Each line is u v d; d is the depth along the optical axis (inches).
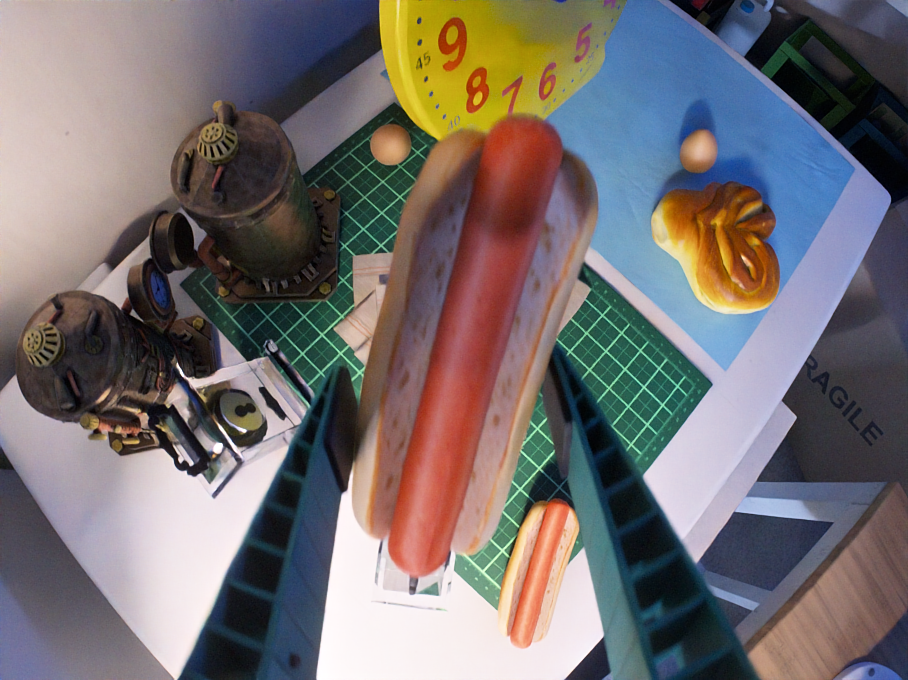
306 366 18.07
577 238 4.60
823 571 17.01
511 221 4.41
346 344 18.34
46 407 11.57
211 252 15.62
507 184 4.31
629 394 18.48
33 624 17.39
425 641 16.20
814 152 21.95
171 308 14.70
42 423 17.03
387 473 5.60
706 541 18.28
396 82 13.41
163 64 18.49
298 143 20.31
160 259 13.59
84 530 16.25
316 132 20.47
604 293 19.35
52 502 16.37
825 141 22.20
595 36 18.72
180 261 14.00
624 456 4.28
